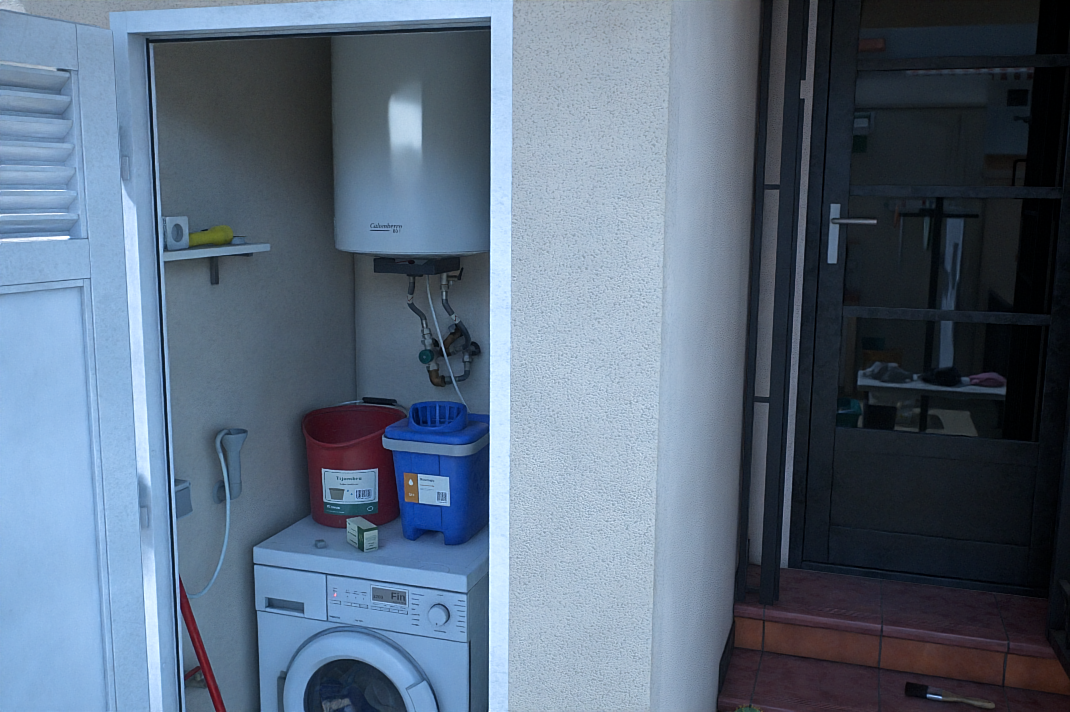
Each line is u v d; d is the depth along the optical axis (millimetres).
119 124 1919
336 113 2639
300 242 2841
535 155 1678
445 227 2596
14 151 1699
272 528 2792
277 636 2673
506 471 1781
